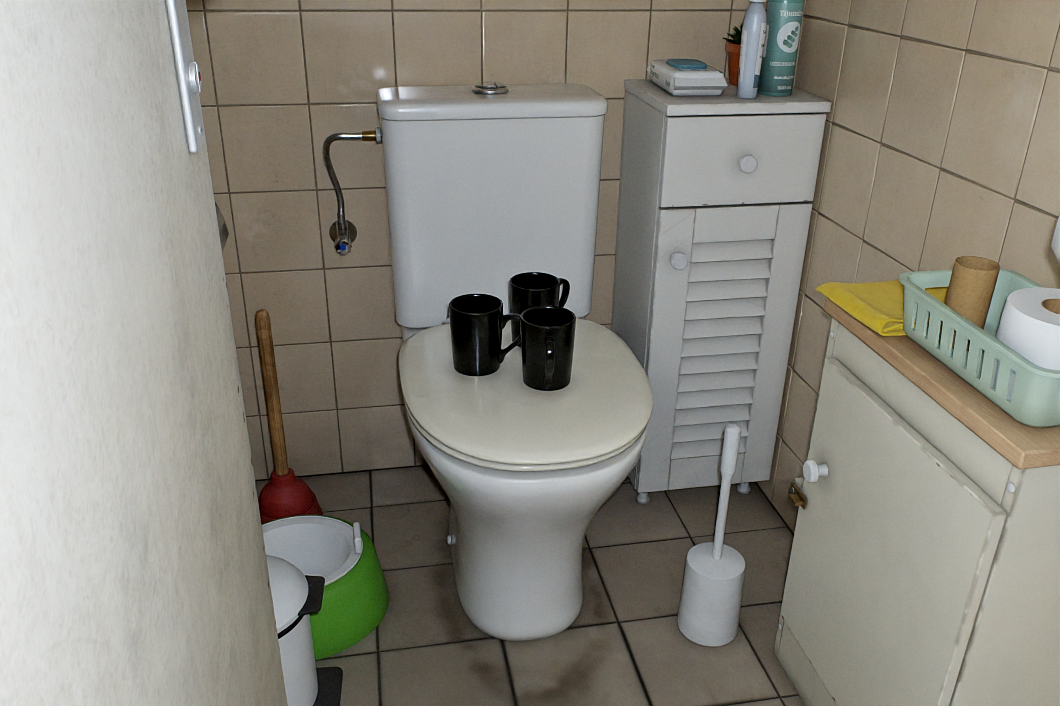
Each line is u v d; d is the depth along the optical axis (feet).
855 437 3.687
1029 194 3.469
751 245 5.168
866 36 4.495
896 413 3.459
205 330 2.198
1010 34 3.511
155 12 1.883
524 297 4.524
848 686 3.887
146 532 1.621
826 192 4.987
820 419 3.969
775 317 5.374
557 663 4.665
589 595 5.139
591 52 5.301
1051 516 2.921
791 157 4.942
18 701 1.070
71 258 1.322
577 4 5.167
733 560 4.713
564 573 4.683
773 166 4.945
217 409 2.288
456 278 5.126
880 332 3.489
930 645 3.271
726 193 4.963
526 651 4.738
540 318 4.328
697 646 4.791
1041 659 3.234
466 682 4.540
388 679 4.549
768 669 4.651
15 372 1.110
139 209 1.687
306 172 5.294
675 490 6.103
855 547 3.748
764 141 4.871
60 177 1.296
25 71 1.191
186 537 1.905
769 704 4.442
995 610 3.071
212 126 5.084
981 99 3.699
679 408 5.526
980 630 3.102
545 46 5.236
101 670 1.354
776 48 4.834
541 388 4.246
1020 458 2.764
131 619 1.509
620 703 4.433
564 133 4.863
